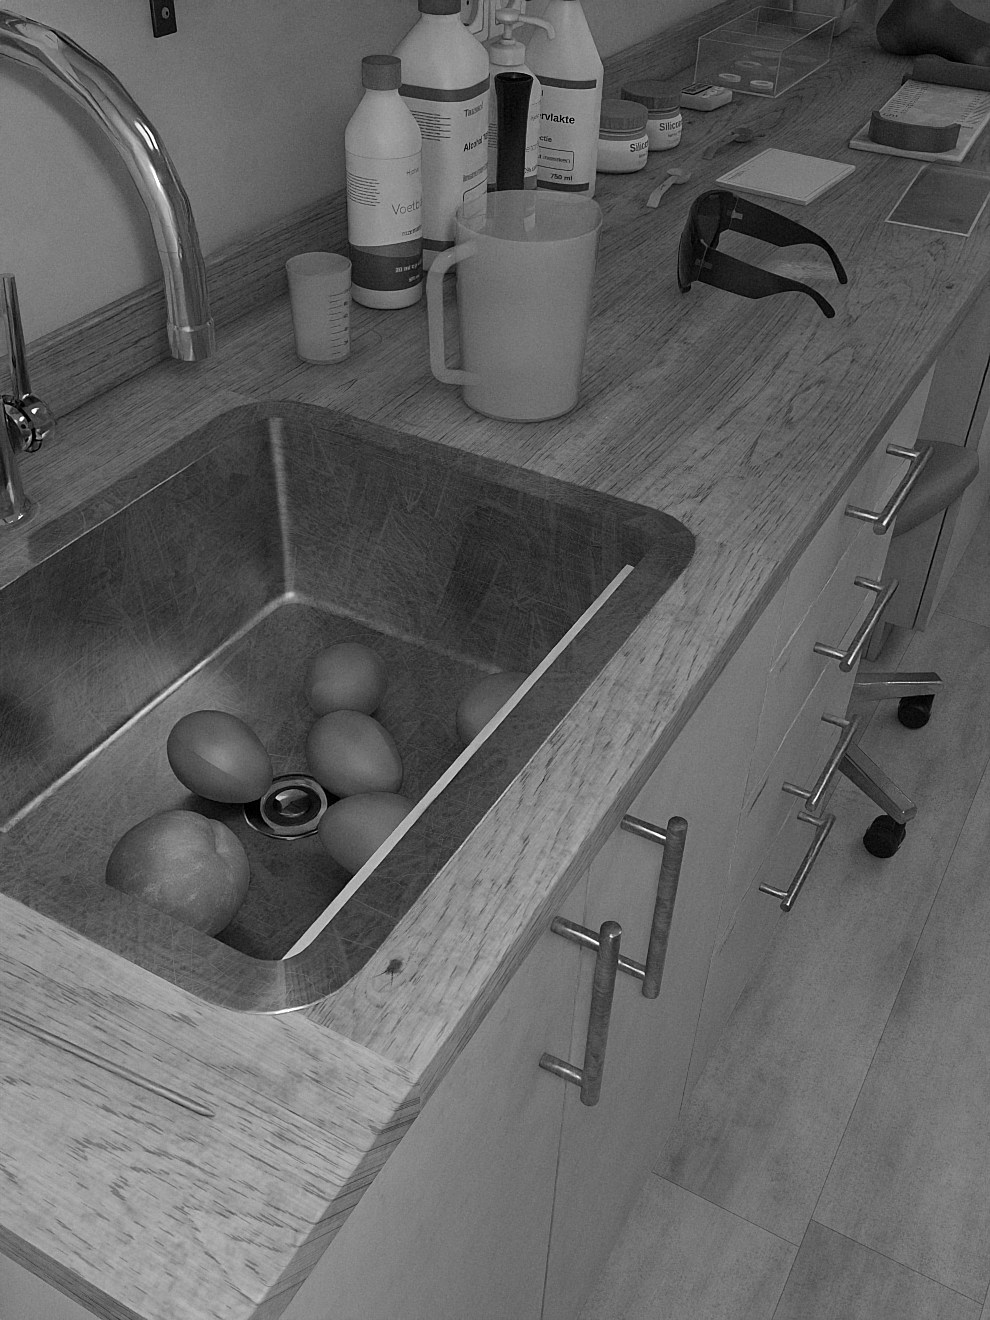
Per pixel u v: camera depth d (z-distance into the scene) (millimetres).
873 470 1192
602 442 1008
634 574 865
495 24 1427
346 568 1068
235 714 989
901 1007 1698
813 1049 1643
